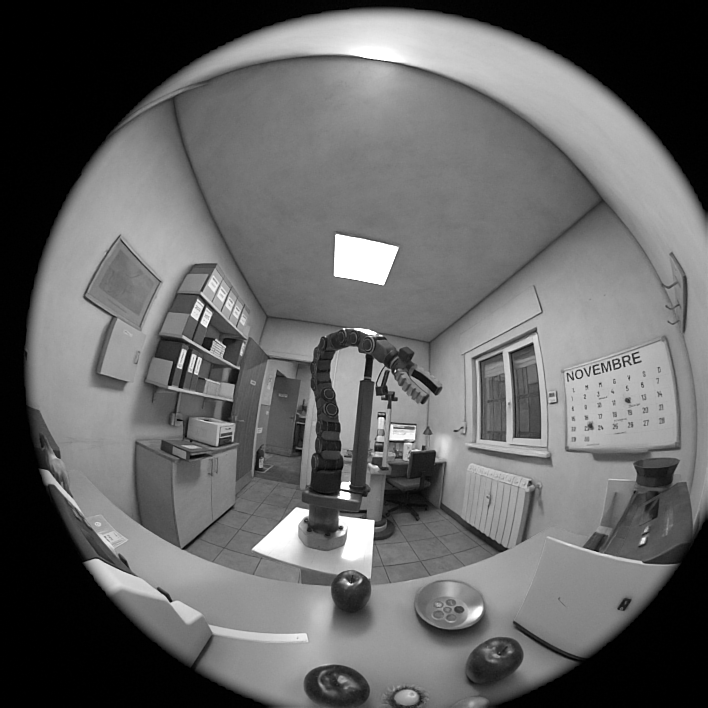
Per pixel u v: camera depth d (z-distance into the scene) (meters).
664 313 0.319
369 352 0.448
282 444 4.311
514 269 1.554
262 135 0.546
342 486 0.550
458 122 0.504
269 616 0.123
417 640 0.113
